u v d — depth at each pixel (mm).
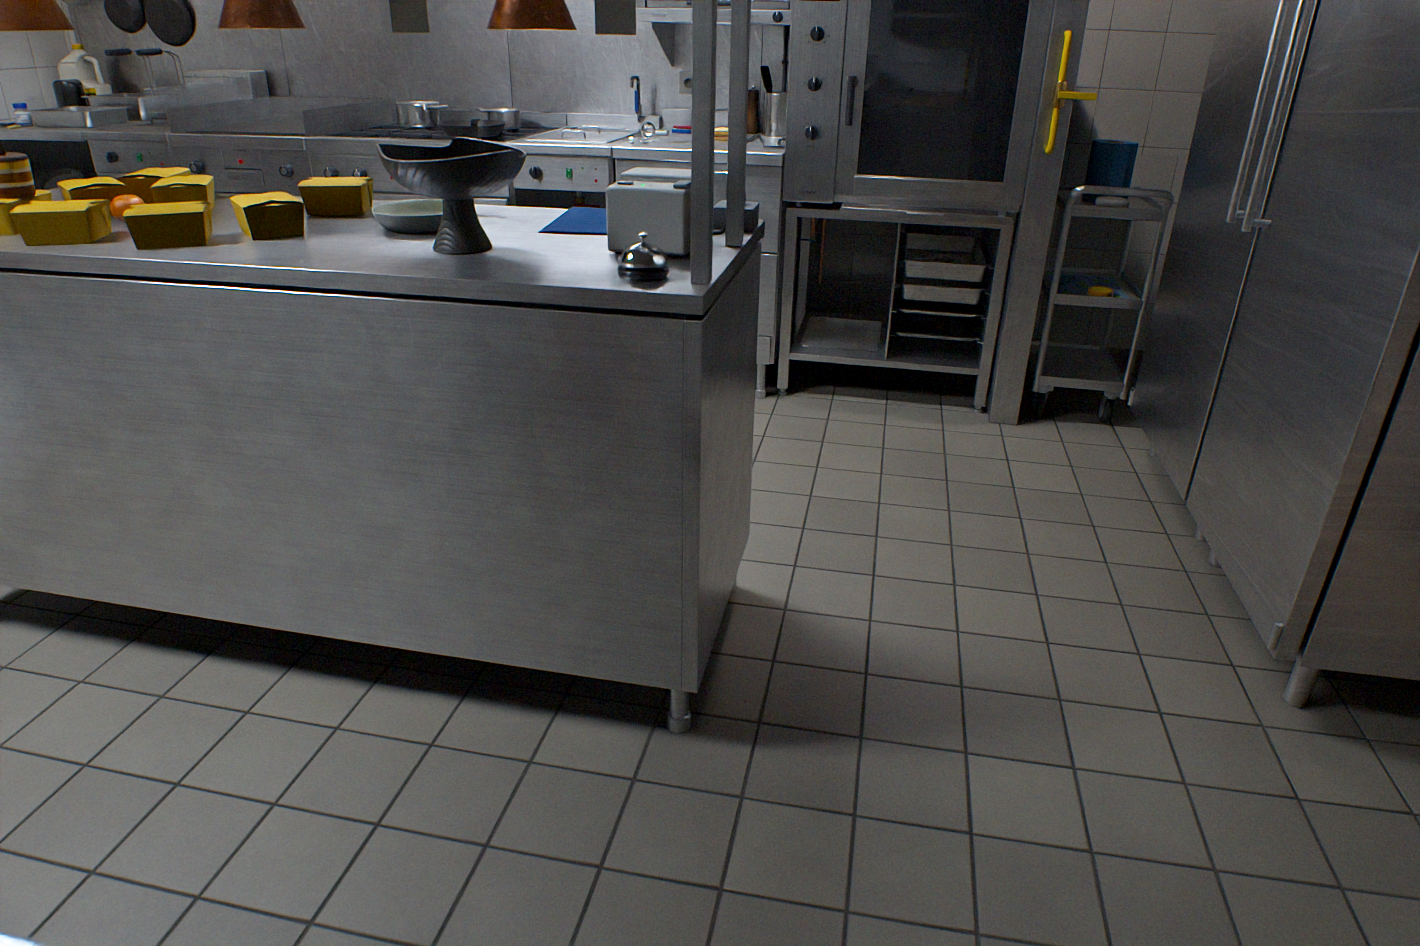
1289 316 1905
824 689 1929
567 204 3826
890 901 1453
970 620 2166
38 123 3626
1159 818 1616
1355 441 1598
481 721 1818
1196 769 1727
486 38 3746
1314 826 1599
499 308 1433
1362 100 1669
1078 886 1482
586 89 3759
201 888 1442
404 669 1960
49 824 1547
